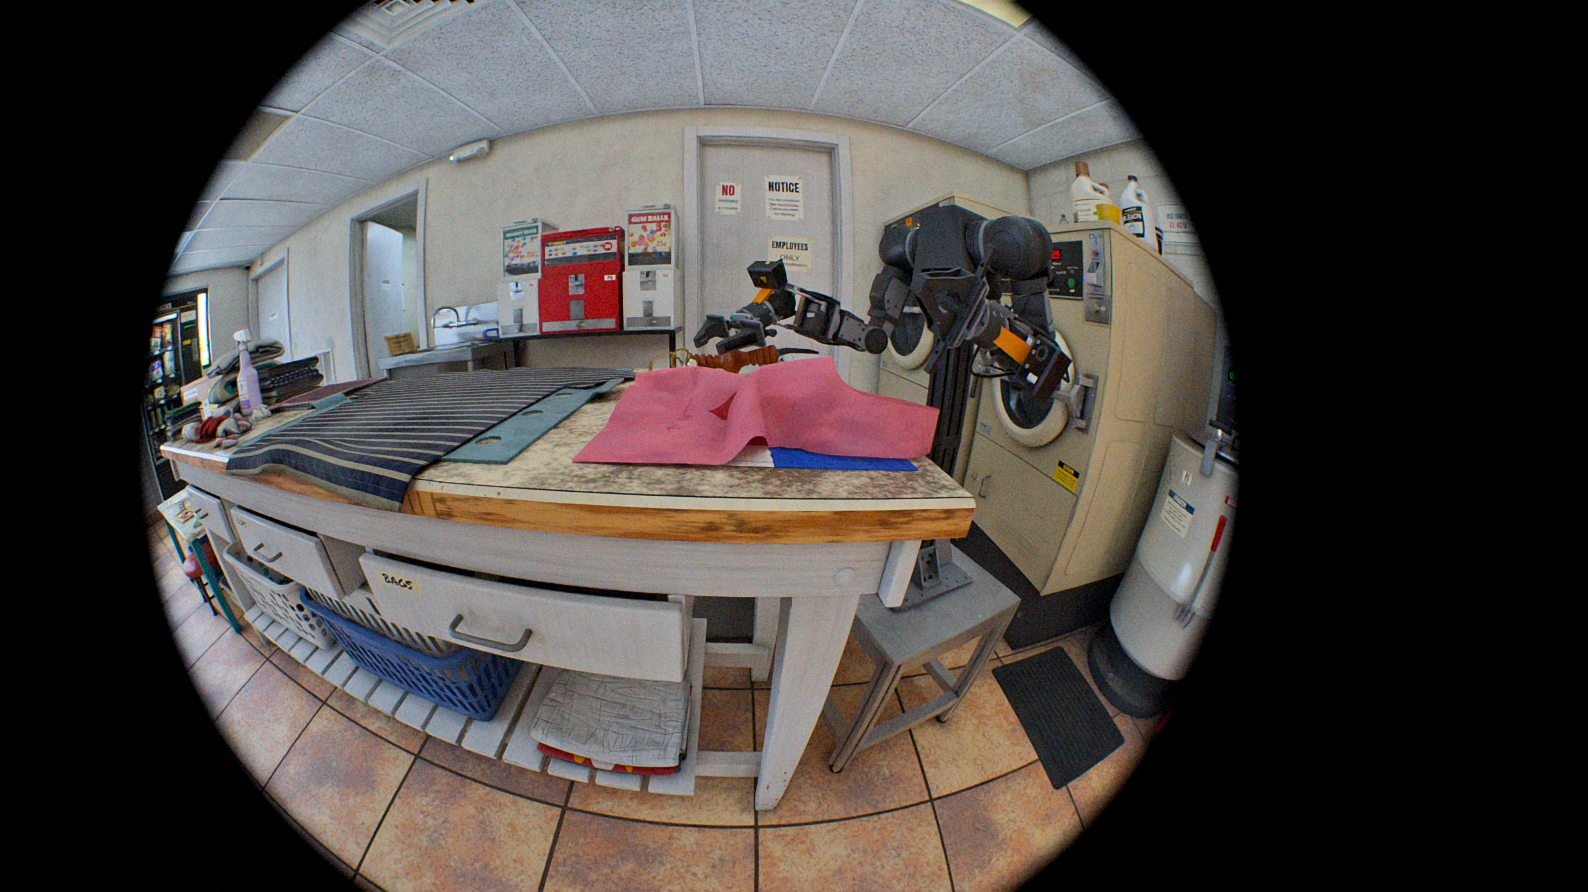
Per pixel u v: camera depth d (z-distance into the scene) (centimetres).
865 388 219.6
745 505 28.8
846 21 80.1
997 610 63.0
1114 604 74.2
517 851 49.8
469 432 41.8
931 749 72.5
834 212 192.0
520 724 69.2
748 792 70.4
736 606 117.0
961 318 35.2
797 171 187.9
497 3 63.0
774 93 150.3
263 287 225.0
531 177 190.8
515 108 149.5
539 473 32.9
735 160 188.8
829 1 69.9
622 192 192.8
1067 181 120.9
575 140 182.0
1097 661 72.1
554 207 197.2
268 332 241.7
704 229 204.7
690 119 174.8
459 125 151.5
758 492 29.6
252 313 227.0
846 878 43.7
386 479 30.1
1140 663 50.5
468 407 53.4
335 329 229.5
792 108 167.1
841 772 72.5
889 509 27.9
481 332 221.1
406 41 64.1
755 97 157.0
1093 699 62.6
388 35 53.5
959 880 32.8
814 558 35.5
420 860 38.3
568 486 30.5
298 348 237.1
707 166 191.3
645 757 57.1
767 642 97.8
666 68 129.4
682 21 92.2
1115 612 71.2
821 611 42.2
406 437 40.0
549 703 66.6
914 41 79.8
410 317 360.7
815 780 71.6
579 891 42.9
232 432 44.8
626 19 88.7
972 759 64.9
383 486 29.7
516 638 39.9
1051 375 31.8
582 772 59.9
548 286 173.5
